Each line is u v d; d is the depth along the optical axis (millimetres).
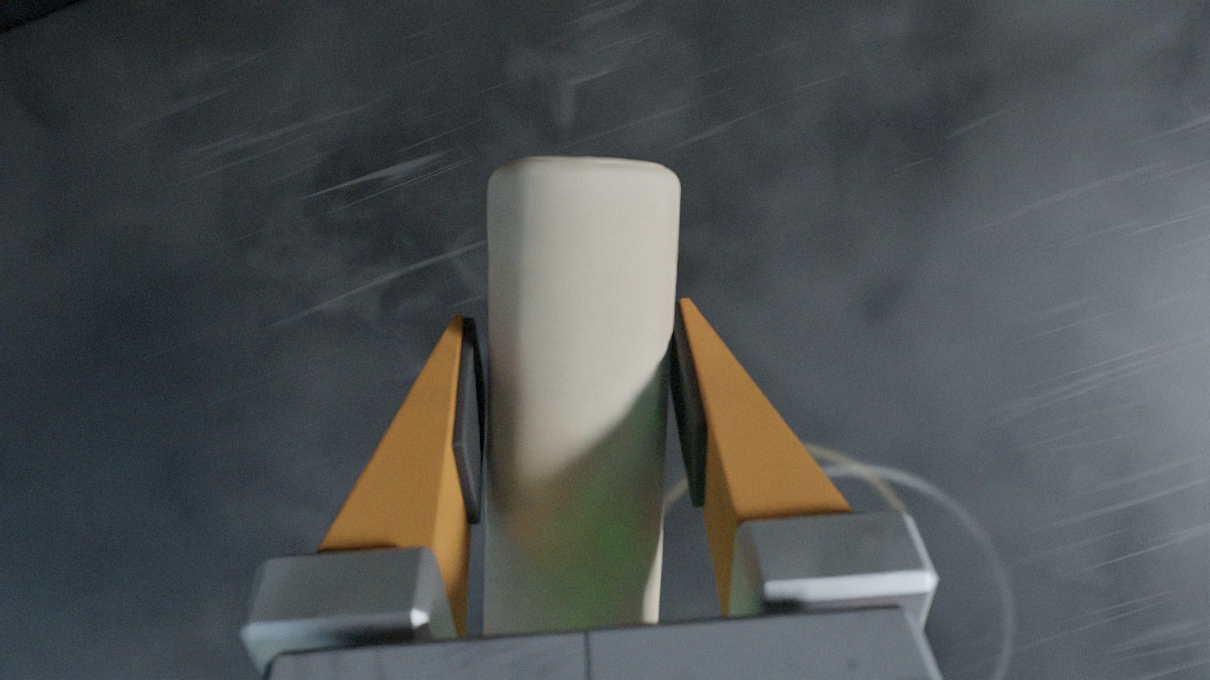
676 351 151
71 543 288
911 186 263
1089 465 255
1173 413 253
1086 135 258
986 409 259
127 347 288
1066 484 256
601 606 147
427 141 279
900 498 260
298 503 280
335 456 279
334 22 283
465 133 278
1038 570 256
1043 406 257
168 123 289
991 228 260
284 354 282
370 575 104
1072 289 257
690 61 271
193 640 283
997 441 258
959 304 260
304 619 100
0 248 294
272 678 88
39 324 291
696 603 266
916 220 262
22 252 293
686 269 269
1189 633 251
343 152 282
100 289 289
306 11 284
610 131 273
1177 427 253
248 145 285
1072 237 257
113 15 292
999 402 258
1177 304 254
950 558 258
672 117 271
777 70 268
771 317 266
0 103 295
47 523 289
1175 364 253
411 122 280
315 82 283
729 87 269
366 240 280
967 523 258
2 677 289
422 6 280
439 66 279
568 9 275
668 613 267
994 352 259
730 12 270
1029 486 257
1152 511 253
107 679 285
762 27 269
